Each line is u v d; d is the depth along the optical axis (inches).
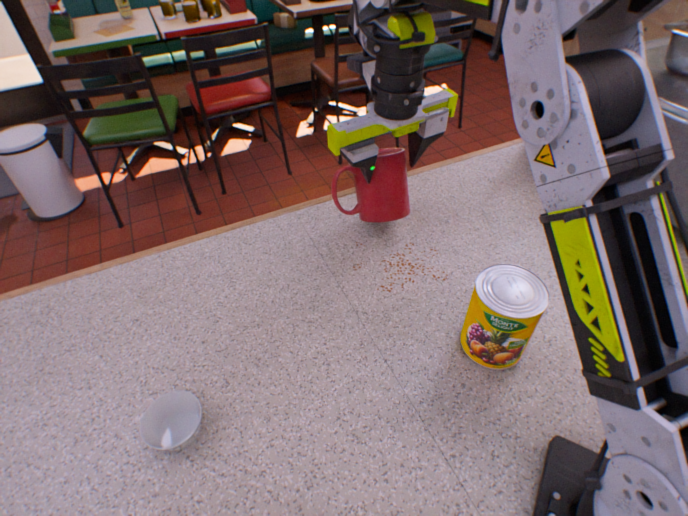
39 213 83.83
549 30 8.93
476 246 24.61
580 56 9.48
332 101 116.99
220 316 21.28
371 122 19.48
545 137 9.93
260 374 18.81
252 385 18.42
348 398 17.86
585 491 11.80
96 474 15.78
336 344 19.88
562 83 9.03
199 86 74.35
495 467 15.65
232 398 17.98
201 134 93.05
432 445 16.32
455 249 24.47
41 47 106.38
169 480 15.59
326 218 26.89
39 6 101.13
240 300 22.03
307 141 105.69
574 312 10.74
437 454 16.06
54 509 14.90
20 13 102.36
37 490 15.38
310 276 23.18
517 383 18.15
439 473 15.56
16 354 19.85
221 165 98.38
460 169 30.71
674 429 9.09
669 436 9.12
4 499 15.15
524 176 29.85
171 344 20.10
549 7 8.76
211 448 16.44
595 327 10.20
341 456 16.11
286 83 122.17
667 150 9.48
